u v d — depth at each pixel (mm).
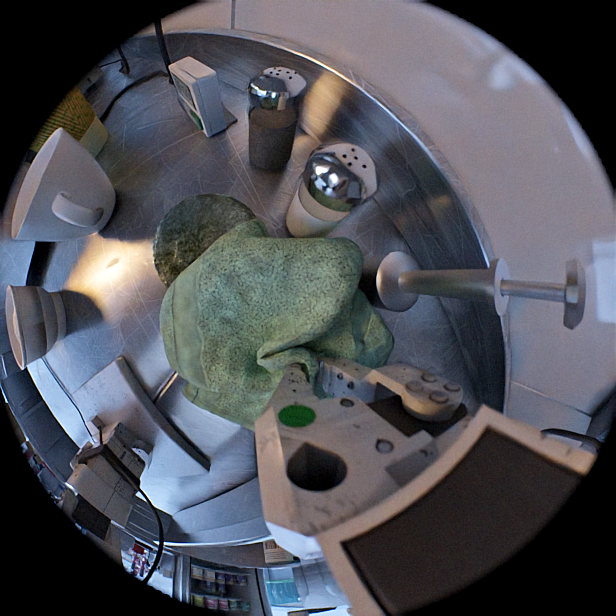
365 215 150
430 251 143
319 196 68
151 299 116
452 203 88
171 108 83
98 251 92
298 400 63
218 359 97
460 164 76
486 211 85
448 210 95
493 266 51
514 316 114
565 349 53
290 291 102
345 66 55
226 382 94
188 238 100
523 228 63
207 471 128
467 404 246
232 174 119
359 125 88
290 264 93
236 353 104
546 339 78
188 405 133
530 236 61
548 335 74
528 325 99
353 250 109
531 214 51
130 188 94
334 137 113
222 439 144
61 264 71
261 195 128
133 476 56
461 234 100
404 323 173
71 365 84
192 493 141
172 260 100
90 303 95
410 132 69
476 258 102
